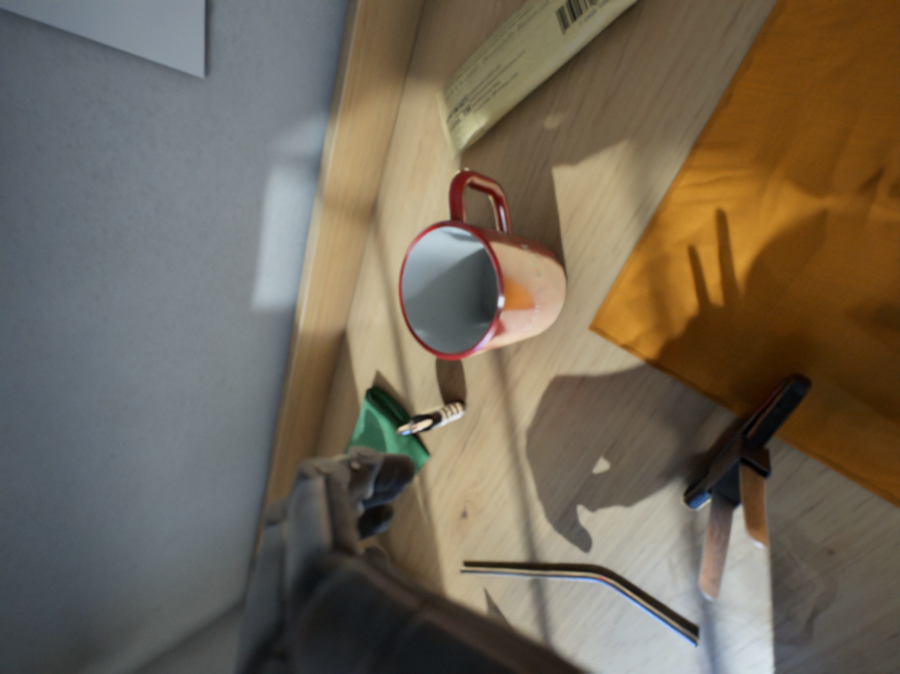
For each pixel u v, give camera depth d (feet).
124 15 0.667
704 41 0.641
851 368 0.581
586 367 0.855
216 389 1.245
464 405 1.099
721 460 0.605
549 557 0.992
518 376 0.975
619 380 0.812
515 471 1.023
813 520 0.638
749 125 0.617
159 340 1.029
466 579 1.208
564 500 0.939
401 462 0.407
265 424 1.498
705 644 0.775
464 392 1.102
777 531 0.671
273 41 0.858
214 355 1.174
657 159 0.709
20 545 1.054
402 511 1.376
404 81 1.075
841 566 0.623
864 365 0.572
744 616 0.723
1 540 1.010
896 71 0.513
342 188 1.114
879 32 0.518
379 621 0.178
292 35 0.878
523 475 1.008
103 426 1.044
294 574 0.220
